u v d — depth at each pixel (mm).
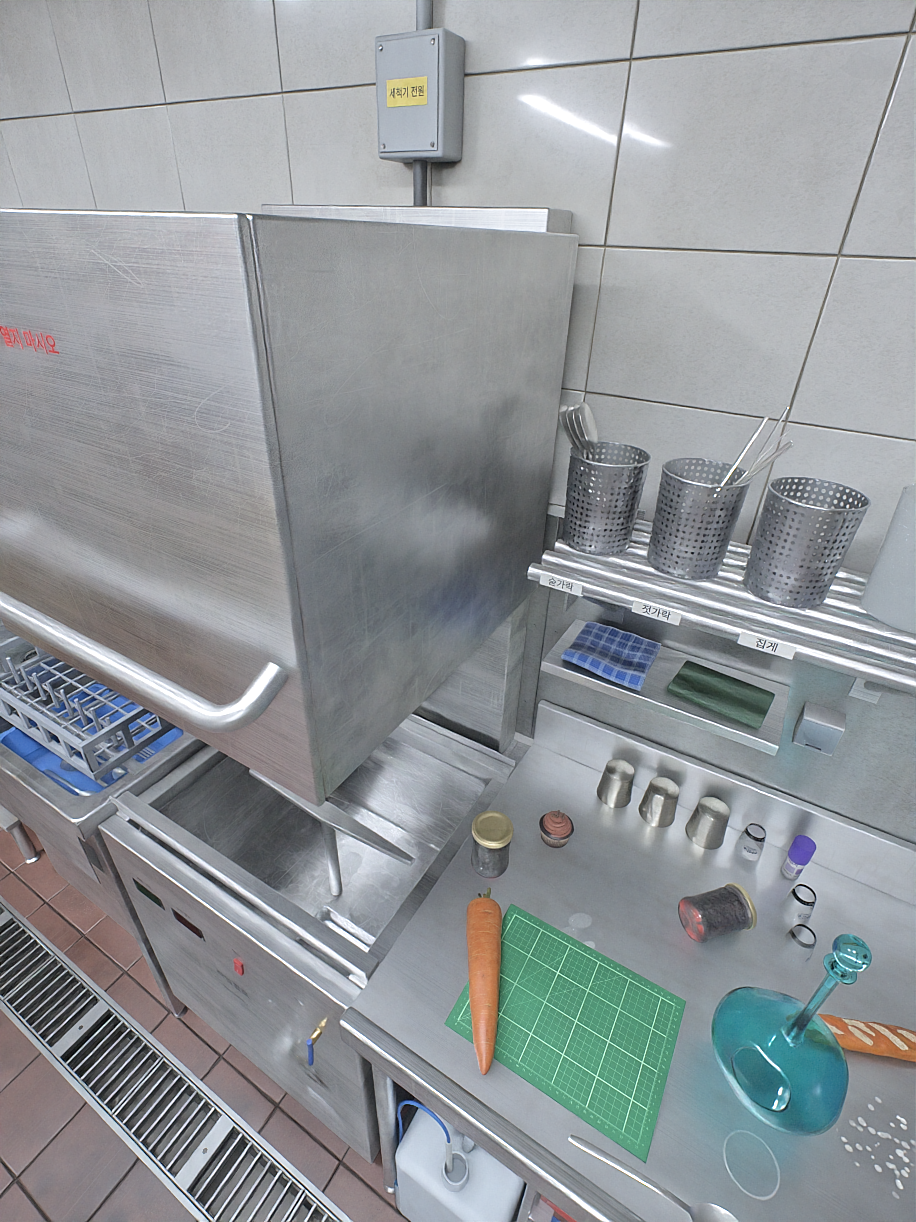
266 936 1006
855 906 1054
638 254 848
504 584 933
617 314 896
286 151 1053
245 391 428
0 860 2013
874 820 1048
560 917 1019
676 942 989
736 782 1134
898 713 946
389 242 487
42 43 1223
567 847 1138
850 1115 798
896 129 666
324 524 521
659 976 942
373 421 537
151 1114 1461
